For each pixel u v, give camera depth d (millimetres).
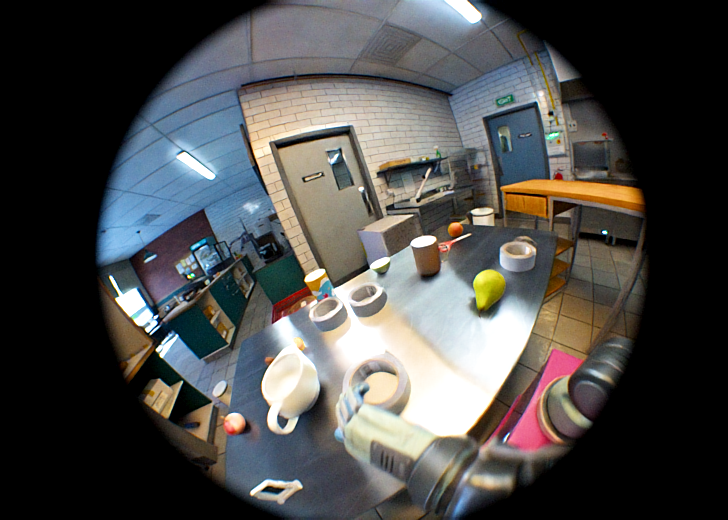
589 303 722
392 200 2187
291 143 1455
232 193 3959
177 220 2976
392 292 510
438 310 377
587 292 802
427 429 91
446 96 2401
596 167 1016
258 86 1044
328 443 168
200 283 1821
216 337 1602
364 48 1025
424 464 59
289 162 1519
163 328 2663
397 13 599
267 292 1670
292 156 1518
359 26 718
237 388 286
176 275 3305
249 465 119
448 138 2581
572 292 905
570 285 970
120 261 1830
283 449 156
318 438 176
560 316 822
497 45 875
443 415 172
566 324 742
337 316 429
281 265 1712
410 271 588
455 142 2701
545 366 315
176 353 1858
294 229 1633
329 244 1938
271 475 111
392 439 88
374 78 1637
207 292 1834
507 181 2496
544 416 179
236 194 4042
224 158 2076
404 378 215
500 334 252
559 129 1243
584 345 541
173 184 1642
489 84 1667
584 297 791
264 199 4543
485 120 2148
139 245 2240
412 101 2037
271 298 1703
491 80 1593
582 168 1150
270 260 1682
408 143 2152
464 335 287
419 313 391
